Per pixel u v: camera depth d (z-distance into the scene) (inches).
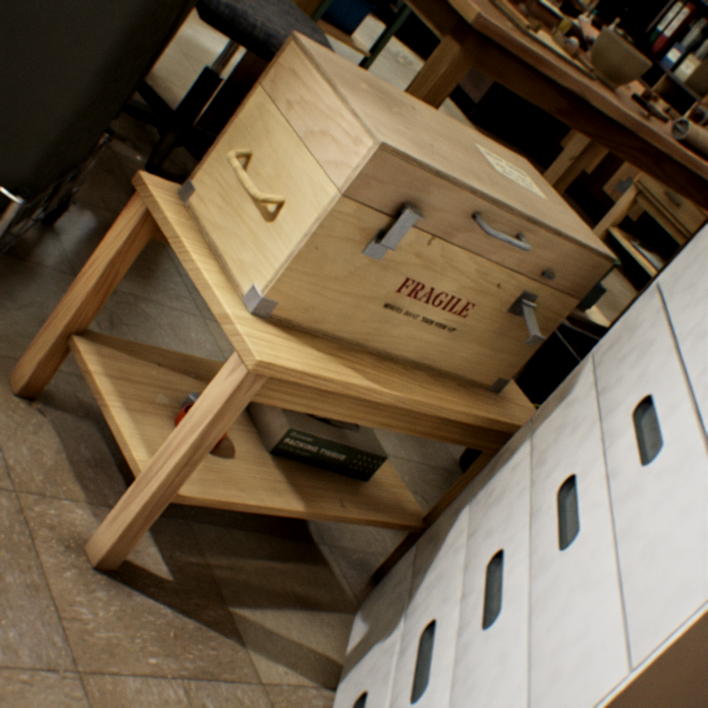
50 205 83.33
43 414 75.19
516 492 66.45
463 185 64.87
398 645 67.13
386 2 268.42
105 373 72.27
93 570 66.91
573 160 159.31
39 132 74.11
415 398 69.80
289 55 66.61
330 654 74.82
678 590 43.18
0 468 68.60
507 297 72.87
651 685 41.90
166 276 101.18
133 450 67.90
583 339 108.81
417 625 66.26
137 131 122.71
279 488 74.75
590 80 120.23
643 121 122.29
